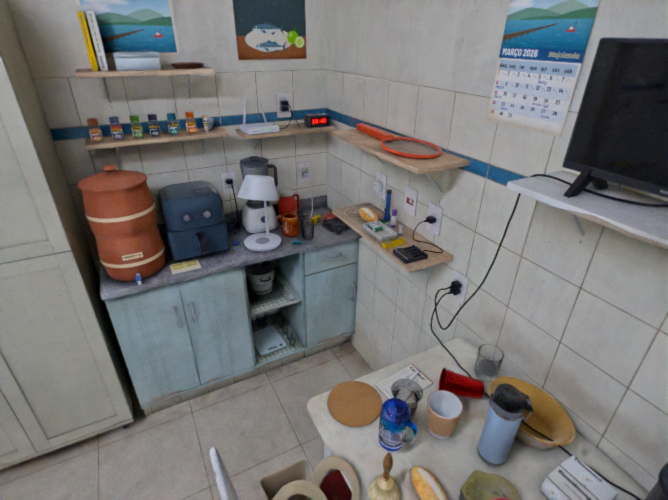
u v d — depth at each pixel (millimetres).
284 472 1170
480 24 1205
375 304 2201
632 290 981
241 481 1810
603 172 860
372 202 1989
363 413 1238
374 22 1662
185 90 1840
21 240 1413
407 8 1469
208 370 2100
